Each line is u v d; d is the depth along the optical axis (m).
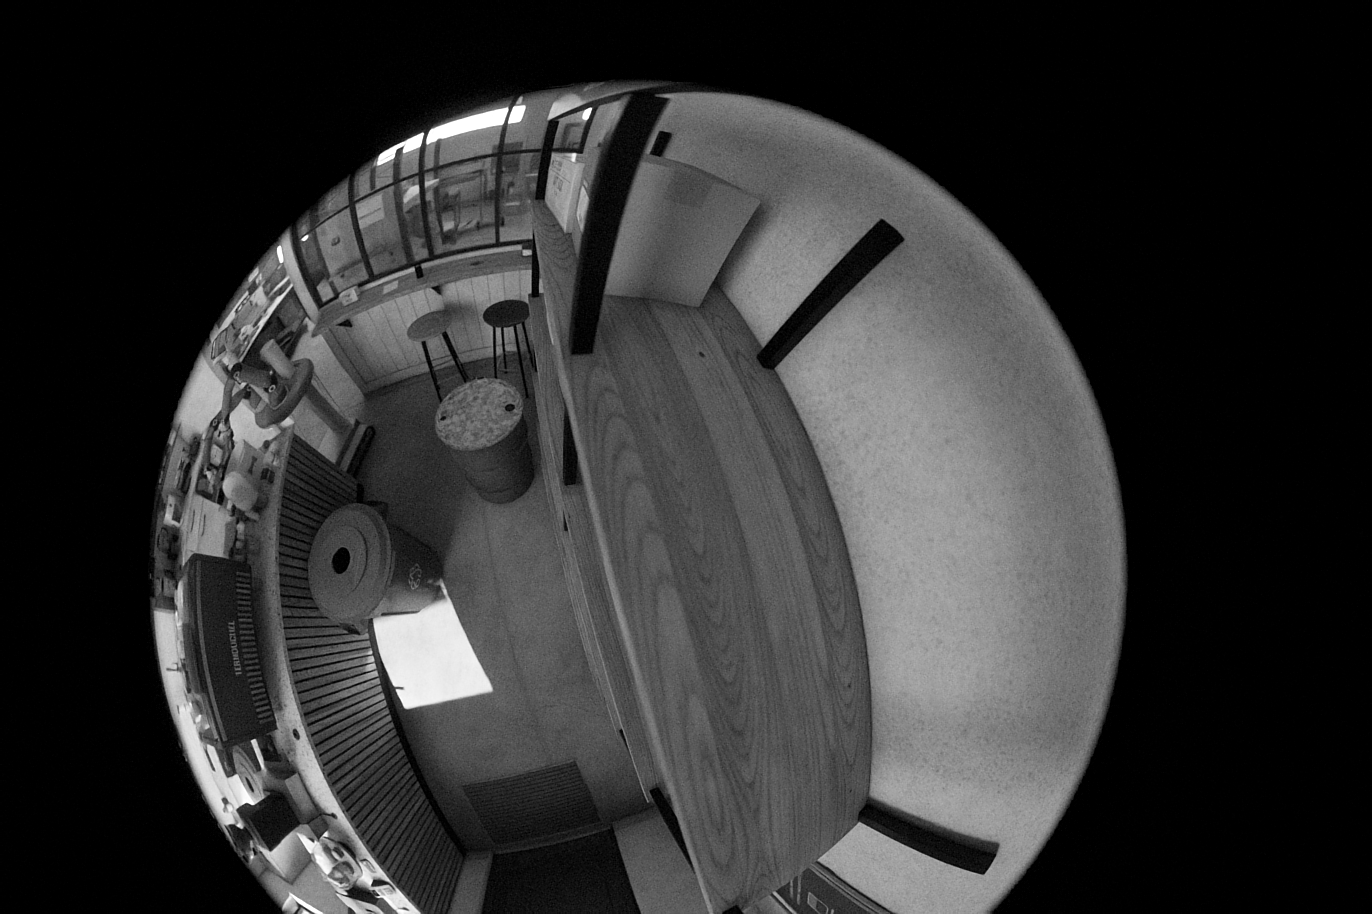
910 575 0.239
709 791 0.227
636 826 1.599
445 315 1.130
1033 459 0.073
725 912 0.203
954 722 0.178
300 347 1.210
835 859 0.342
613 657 0.575
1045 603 0.079
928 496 0.199
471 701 1.590
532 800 1.577
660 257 0.226
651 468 0.255
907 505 0.227
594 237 0.122
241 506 0.490
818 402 0.297
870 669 0.309
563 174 0.179
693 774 0.226
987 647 0.147
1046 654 0.072
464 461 1.234
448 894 0.822
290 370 0.582
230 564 0.366
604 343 0.264
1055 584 0.067
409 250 1.020
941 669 0.204
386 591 0.983
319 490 1.006
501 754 1.584
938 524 0.195
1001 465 0.110
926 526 0.209
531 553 1.833
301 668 0.702
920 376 0.159
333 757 0.694
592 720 1.786
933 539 0.204
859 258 0.124
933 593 0.213
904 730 0.249
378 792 0.882
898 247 0.084
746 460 0.288
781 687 0.262
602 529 0.235
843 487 0.305
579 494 0.602
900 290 0.122
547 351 0.630
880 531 0.269
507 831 1.473
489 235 2.104
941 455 0.171
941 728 0.194
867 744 0.296
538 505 1.886
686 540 0.254
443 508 1.700
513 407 1.198
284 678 0.581
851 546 0.316
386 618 1.493
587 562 0.588
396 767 1.141
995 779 0.096
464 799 1.440
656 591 0.240
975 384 0.105
